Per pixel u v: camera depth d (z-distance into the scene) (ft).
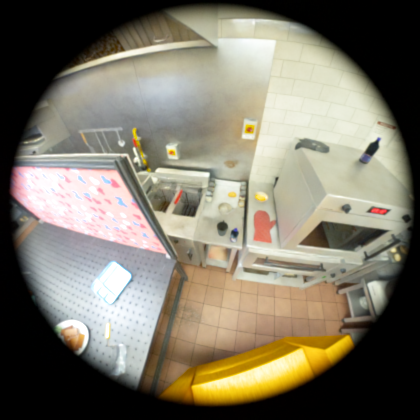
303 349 2.375
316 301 4.674
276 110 3.071
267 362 2.316
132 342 2.334
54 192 2.439
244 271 5.157
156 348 3.839
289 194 2.946
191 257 4.402
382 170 2.117
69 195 2.391
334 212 1.850
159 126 3.955
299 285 4.807
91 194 2.197
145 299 2.957
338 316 4.207
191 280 5.429
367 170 2.085
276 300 4.832
